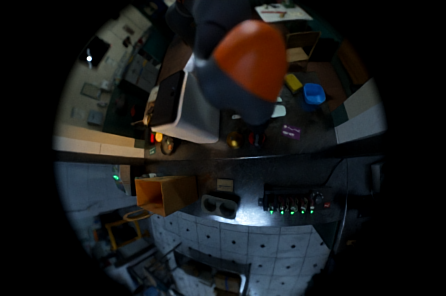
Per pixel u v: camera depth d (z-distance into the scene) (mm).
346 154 295
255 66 106
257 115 205
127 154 650
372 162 232
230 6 103
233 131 474
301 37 537
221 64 120
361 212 221
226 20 127
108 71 1499
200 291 1315
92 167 1115
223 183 512
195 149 578
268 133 443
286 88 425
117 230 2596
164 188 376
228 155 502
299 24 832
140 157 769
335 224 302
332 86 976
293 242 975
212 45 165
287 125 412
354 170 281
